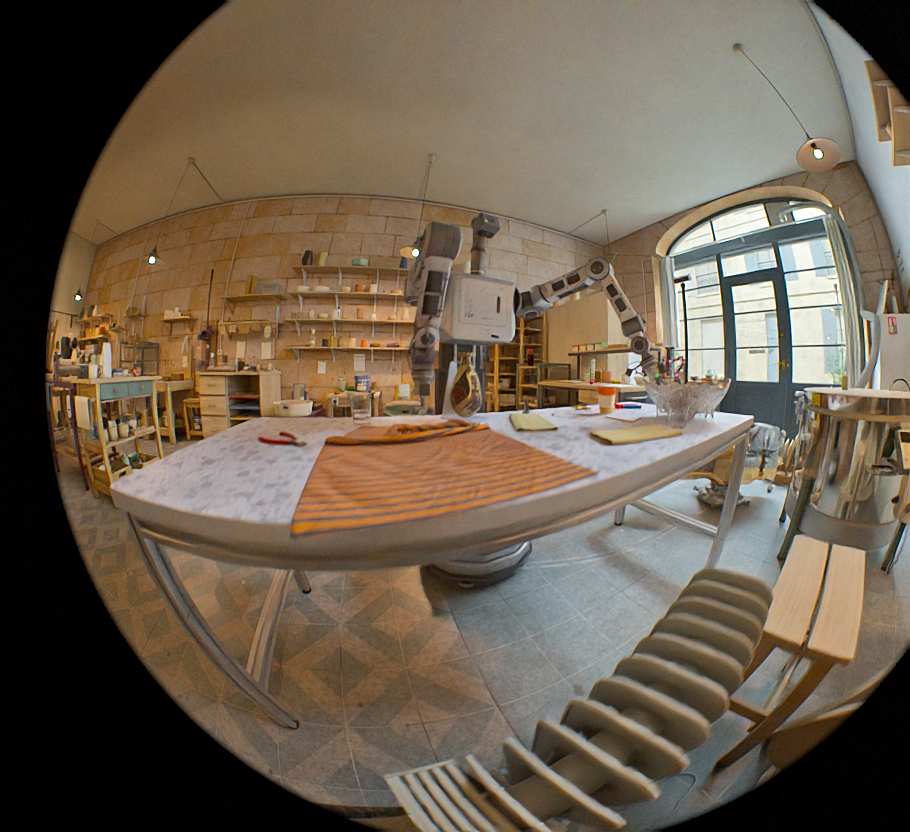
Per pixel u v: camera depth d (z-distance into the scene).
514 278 4.074
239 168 1.413
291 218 2.465
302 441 0.456
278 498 0.235
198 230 1.621
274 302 2.376
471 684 0.431
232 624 0.272
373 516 0.251
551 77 1.368
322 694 0.233
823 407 0.666
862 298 1.108
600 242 4.795
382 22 0.569
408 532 0.260
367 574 0.871
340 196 2.761
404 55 0.976
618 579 0.926
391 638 0.561
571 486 0.371
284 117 1.120
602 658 0.521
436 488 0.348
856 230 1.000
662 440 0.600
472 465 0.452
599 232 4.392
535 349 4.055
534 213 3.891
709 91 1.071
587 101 1.618
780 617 0.179
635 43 0.840
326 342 2.723
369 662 0.429
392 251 3.222
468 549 0.303
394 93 1.384
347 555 0.240
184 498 0.133
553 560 1.111
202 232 1.676
